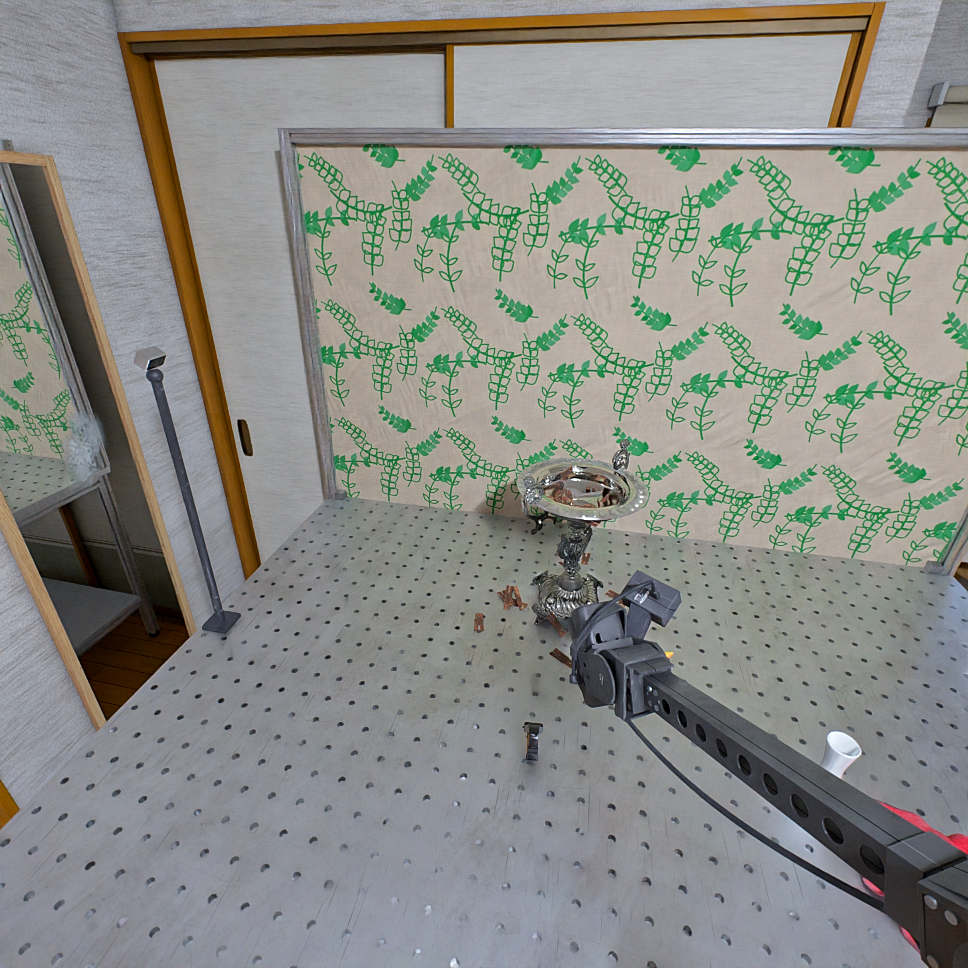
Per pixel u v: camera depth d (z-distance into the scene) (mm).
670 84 1168
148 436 1576
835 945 709
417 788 888
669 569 1452
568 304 1360
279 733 974
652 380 1404
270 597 1310
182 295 1621
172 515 1706
